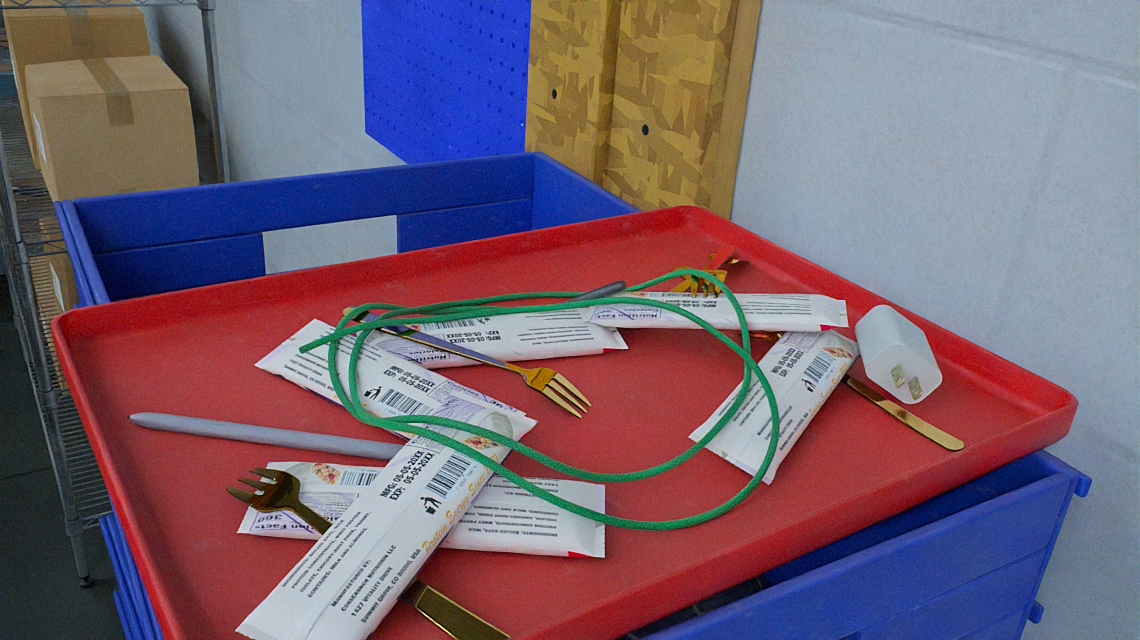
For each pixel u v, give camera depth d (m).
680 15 0.768
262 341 0.553
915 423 0.520
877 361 0.529
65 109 2.013
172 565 0.387
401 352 0.529
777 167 0.768
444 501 0.393
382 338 0.539
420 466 0.406
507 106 1.073
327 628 0.343
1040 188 0.583
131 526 0.376
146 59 2.325
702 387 0.542
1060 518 0.508
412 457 0.411
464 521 0.404
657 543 0.419
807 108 0.730
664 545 0.418
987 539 0.475
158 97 2.098
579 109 0.895
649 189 0.847
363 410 0.457
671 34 0.782
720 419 0.474
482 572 0.395
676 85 0.789
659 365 0.561
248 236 0.816
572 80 0.896
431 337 0.538
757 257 0.704
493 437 0.420
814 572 0.416
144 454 0.451
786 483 0.465
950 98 0.624
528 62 1.016
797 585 0.408
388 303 0.608
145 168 2.145
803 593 0.409
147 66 2.267
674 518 0.435
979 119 0.609
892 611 0.456
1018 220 0.599
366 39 1.387
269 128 1.993
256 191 0.803
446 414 0.434
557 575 0.397
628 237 0.727
